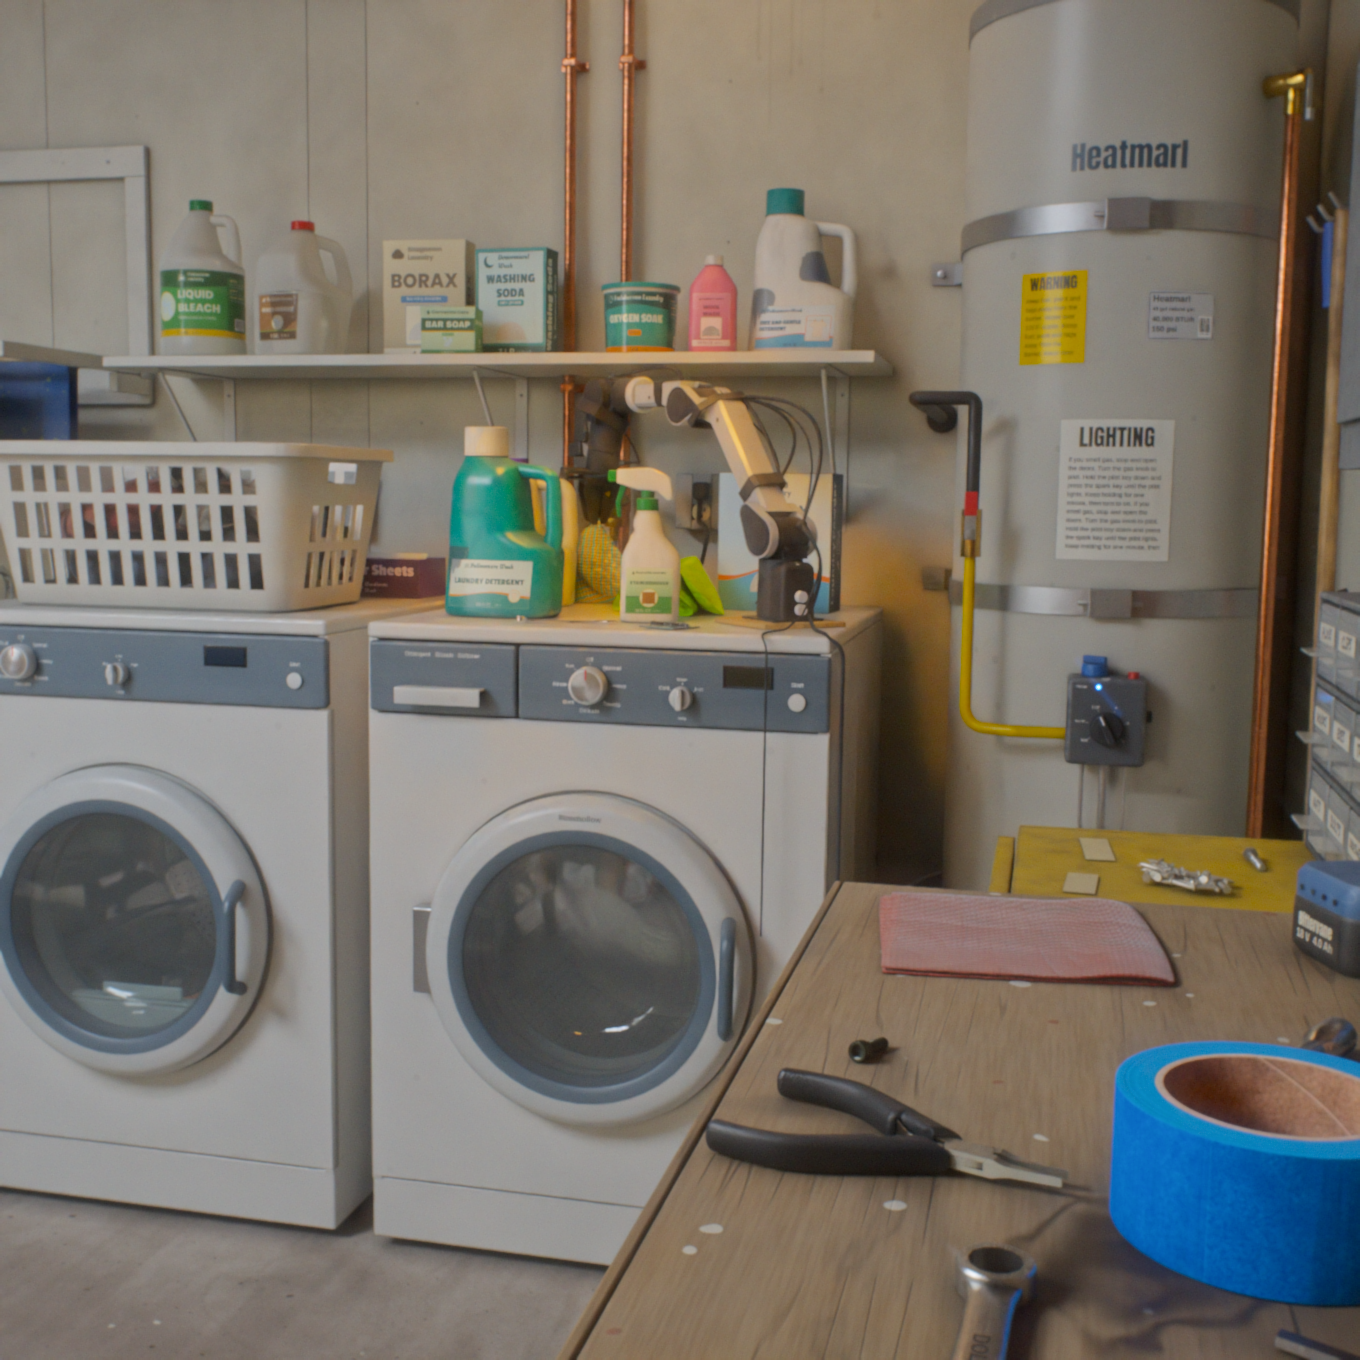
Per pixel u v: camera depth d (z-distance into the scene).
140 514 2.439
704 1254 0.543
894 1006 0.812
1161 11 2.174
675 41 2.895
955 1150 0.607
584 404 2.669
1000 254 2.329
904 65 2.806
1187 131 2.192
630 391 2.587
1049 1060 0.736
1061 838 1.410
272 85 3.086
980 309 2.379
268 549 2.403
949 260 2.823
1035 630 2.323
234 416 3.176
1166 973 0.859
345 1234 2.474
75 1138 2.532
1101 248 2.225
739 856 2.222
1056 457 2.281
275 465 2.369
